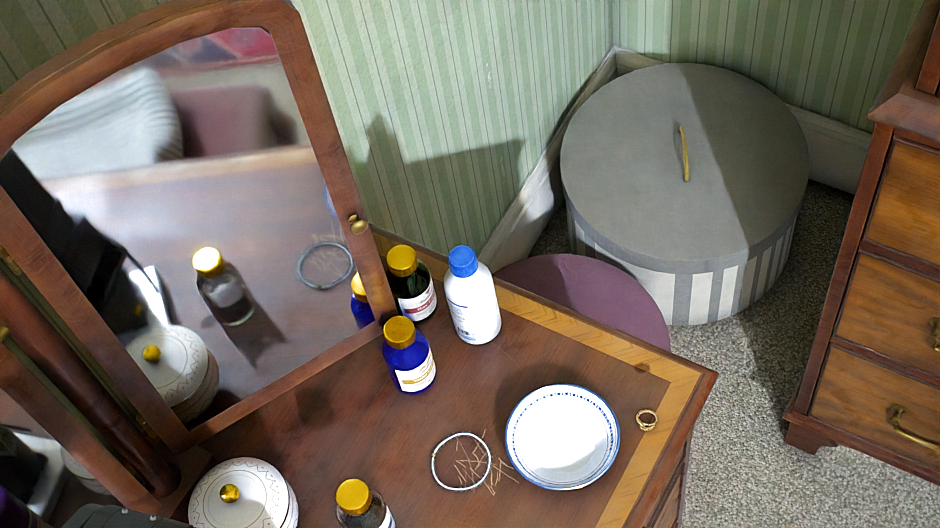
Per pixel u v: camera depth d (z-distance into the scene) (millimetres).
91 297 910
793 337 2041
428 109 1620
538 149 2076
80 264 877
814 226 2153
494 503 1140
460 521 1134
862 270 1453
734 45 2055
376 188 1571
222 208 921
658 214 1934
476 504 1142
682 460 1307
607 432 1151
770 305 2078
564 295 1906
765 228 1899
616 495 1132
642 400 1182
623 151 2007
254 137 884
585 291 1906
